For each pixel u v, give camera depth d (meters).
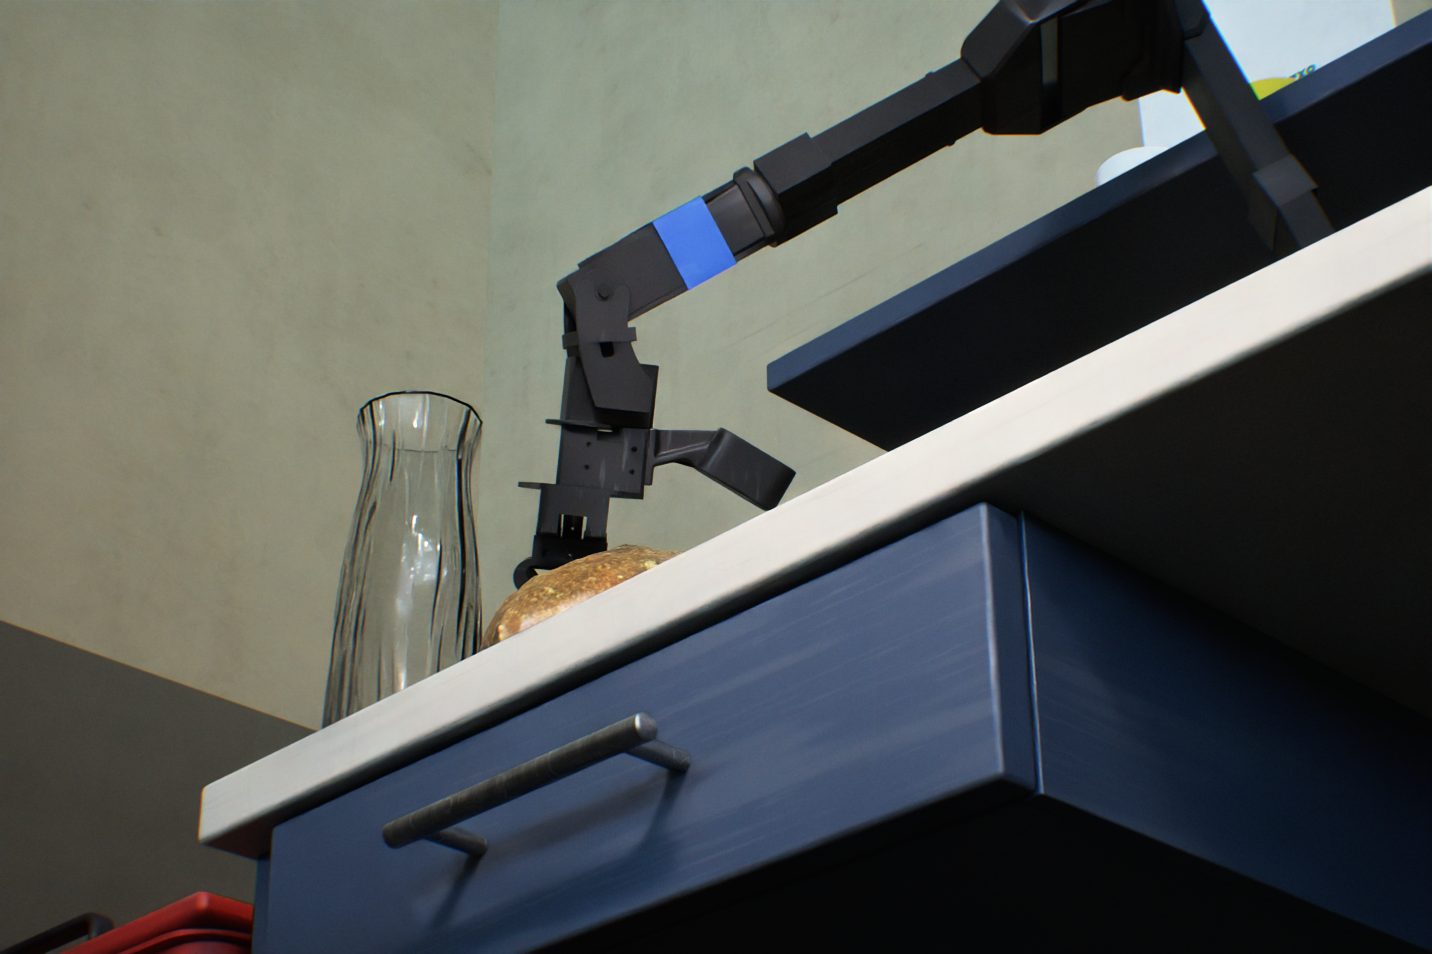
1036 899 1.058
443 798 1.121
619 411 1.396
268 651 2.103
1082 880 1.040
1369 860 1.114
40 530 1.986
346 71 2.413
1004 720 0.963
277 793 1.277
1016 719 0.969
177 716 2.015
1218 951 1.118
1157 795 1.015
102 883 1.912
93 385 2.072
